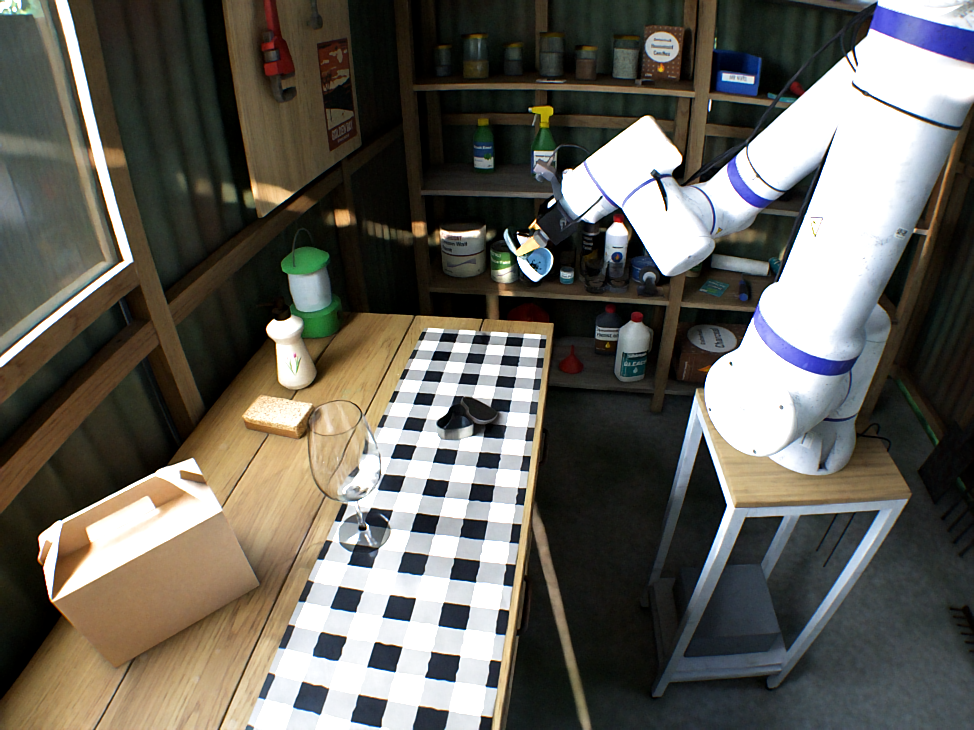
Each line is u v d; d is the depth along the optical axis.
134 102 0.755
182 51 0.843
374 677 0.573
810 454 0.883
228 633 0.612
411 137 1.798
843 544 1.666
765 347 0.707
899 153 0.481
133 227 0.750
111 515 0.543
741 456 0.949
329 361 1.090
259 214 1.099
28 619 0.604
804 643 1.139
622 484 1.962
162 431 0.918
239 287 1.164
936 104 0.435
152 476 0.566
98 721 0.500
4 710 0.498
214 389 1.077
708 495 1.897
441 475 0.833
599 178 0.898
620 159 0.875
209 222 1.023
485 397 0.984
